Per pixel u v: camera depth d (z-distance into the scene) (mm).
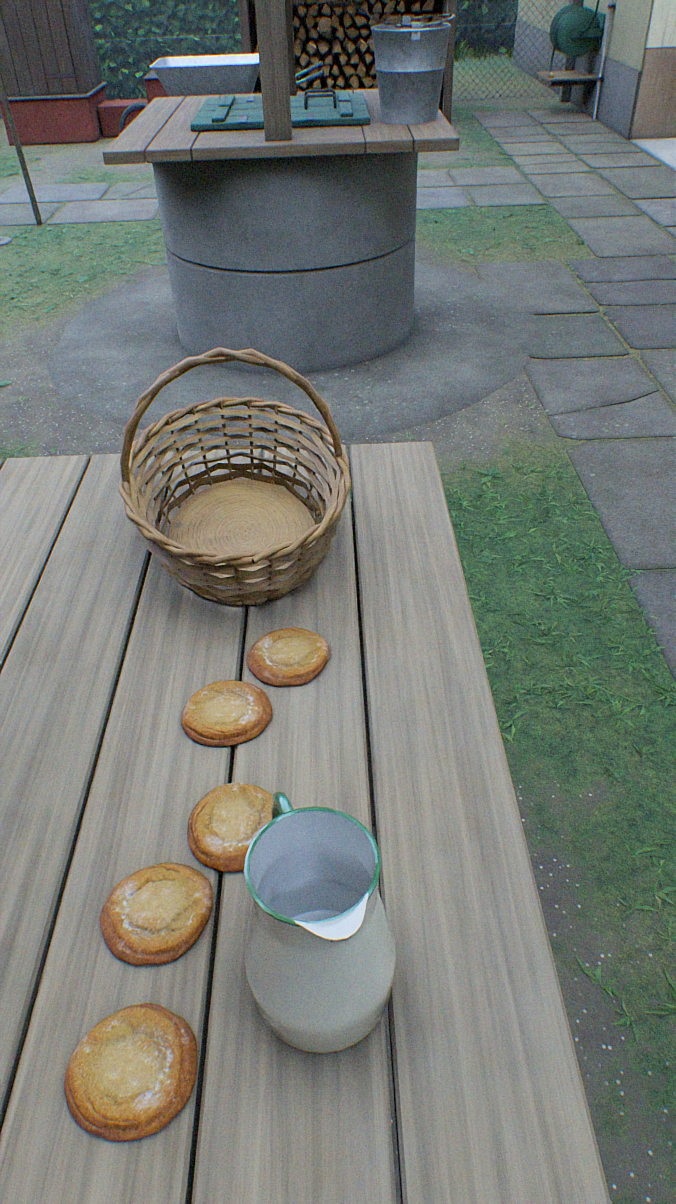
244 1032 601
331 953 519
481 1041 591
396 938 653
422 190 5533
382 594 992
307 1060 585
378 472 1216
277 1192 524
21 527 1131
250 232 2970
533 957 638
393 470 1219
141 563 1057
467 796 758
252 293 3109
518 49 10063
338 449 1033
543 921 662
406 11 7293
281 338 3203
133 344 3581
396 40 2774
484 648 2009
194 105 3426
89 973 639
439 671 886
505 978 626
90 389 3237
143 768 795
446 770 782
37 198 5701
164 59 6465
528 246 4501
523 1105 558
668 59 6267
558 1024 598
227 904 681
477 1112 556
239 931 662
